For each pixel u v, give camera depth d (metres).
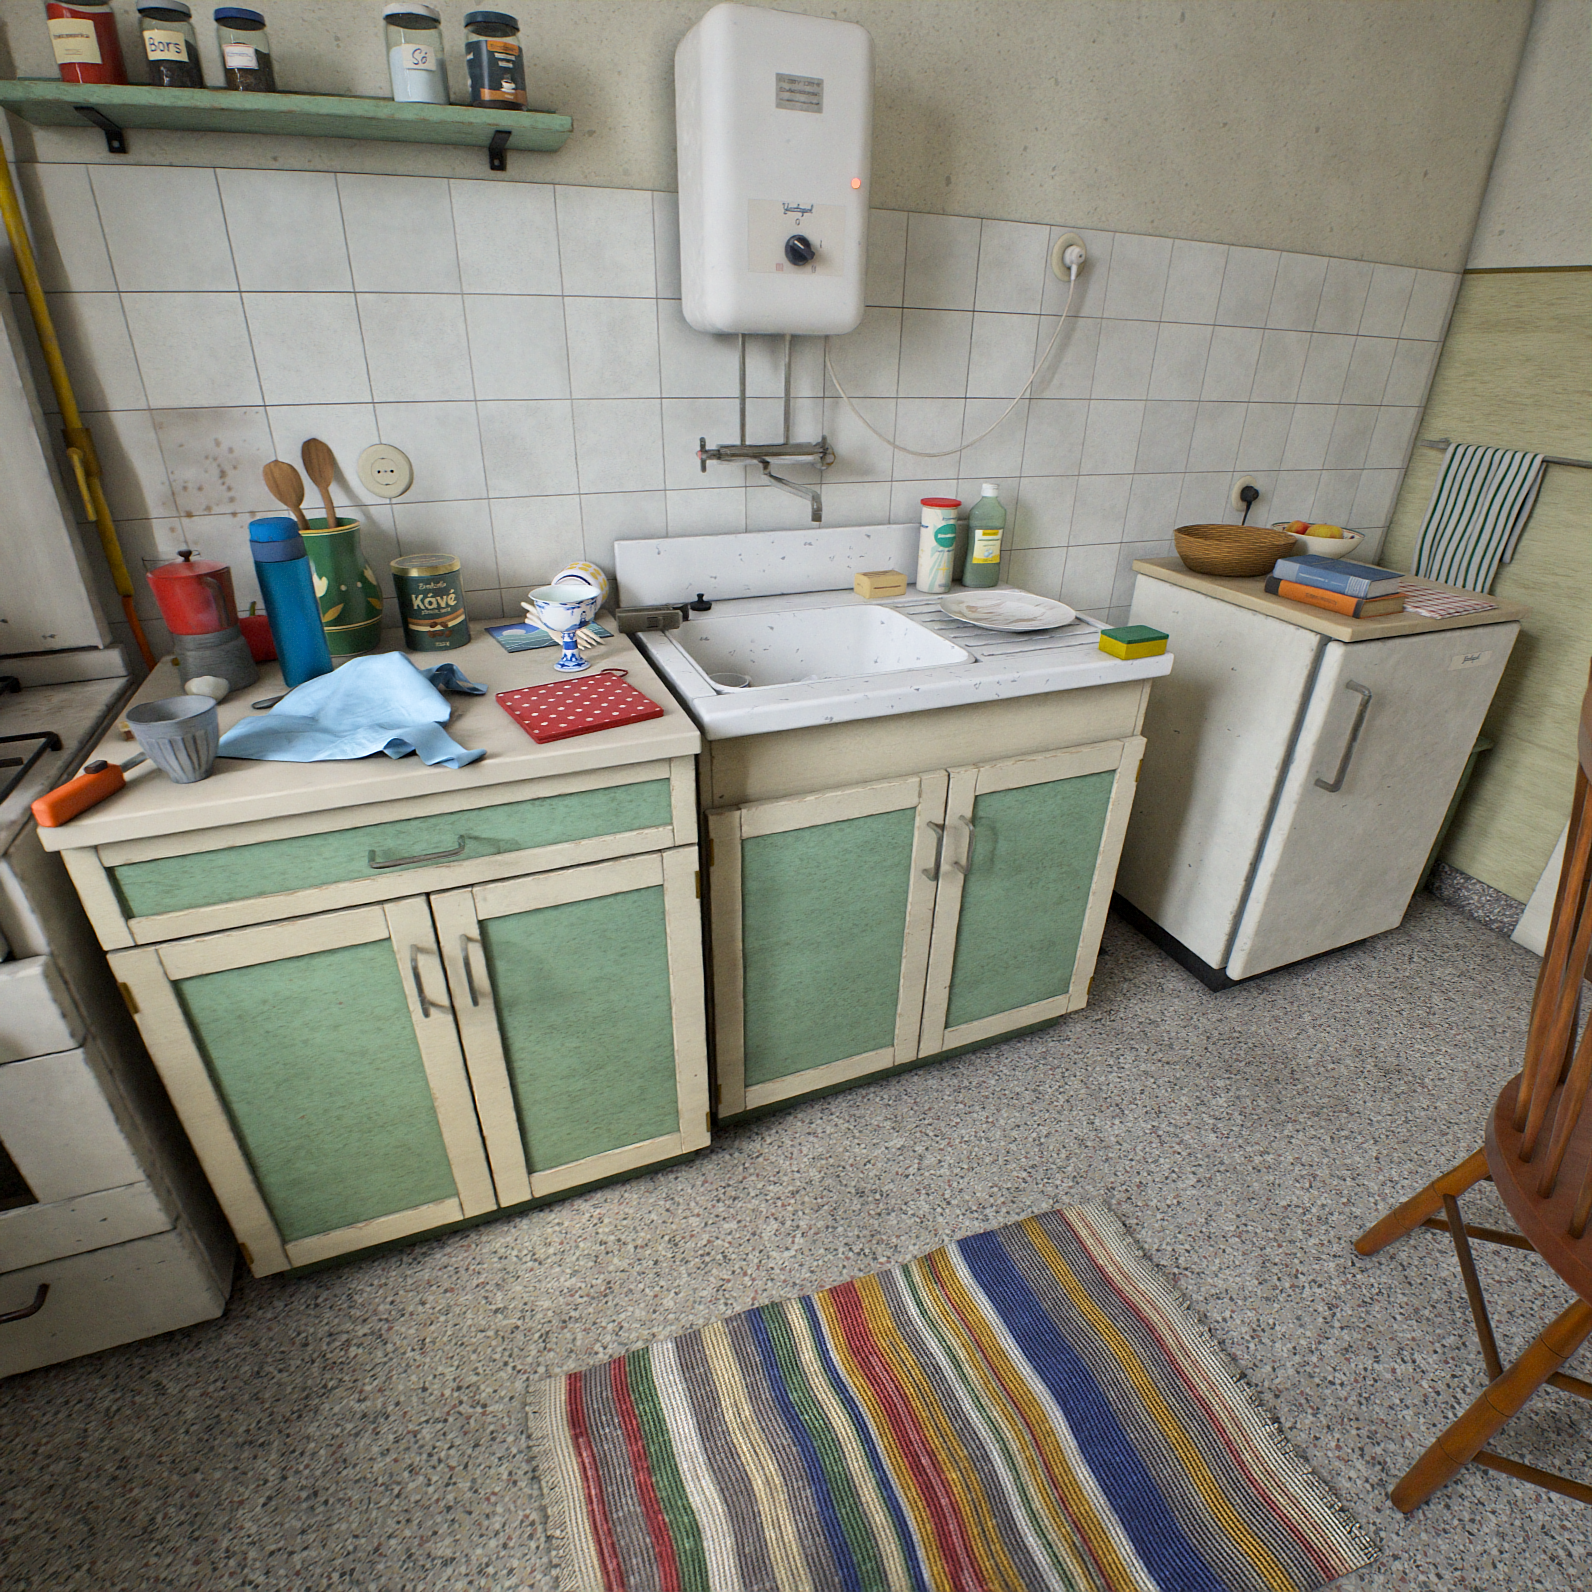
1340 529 1.883
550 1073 1.260
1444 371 2.069
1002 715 1.369
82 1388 1.143
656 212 1.323
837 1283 1.324
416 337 1.277
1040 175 1.521
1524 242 1.858
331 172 1.152
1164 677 1.907
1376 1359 1.219
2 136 1.011
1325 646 1.549
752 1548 1.013
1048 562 1.895
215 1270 1.187
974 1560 1.004
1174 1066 1.742
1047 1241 1.385
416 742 0.972
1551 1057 0.932
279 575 1.109
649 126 1.272
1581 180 1.737
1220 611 1.736
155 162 1.080
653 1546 1.012
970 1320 1.270
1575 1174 0.982
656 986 1.263
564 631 1.230
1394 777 1.747
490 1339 1.233
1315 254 1.810
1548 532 1.924
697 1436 1.123
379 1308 1.268
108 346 1.141
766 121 1.149
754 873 1.303
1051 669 1.318
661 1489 1.067
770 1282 1.324
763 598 1.643
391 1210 1.260
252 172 1.119
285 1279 1.301
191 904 0.957
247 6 1.046
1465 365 2.022
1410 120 1.752
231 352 1.198
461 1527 1.025
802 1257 1.362
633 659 1.317
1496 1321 1.266
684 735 1.072
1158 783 1.977
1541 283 1.844
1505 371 1.945
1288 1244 1.387
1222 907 1.857
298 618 1.141
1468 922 2.201
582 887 1.134
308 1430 1.114
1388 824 1.817
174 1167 1.120
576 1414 1.141
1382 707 1.625
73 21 0.917
